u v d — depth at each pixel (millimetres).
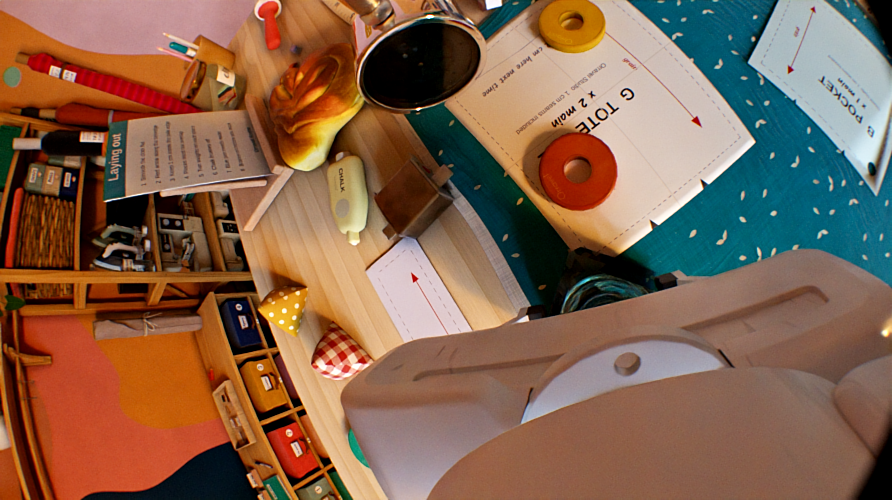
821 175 122
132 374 1033
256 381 1261
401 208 262
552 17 223
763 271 77
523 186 243
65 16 641
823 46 103
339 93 299
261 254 404
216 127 370
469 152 267
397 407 82
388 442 86
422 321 280
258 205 388
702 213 177
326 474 1210
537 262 236
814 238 126
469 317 261
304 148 321
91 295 1031
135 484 756
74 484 543
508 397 76
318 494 1118
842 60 93
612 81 209
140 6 884
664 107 190
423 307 280
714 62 166
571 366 68
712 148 172
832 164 115
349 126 336
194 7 1070
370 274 310
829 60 102
